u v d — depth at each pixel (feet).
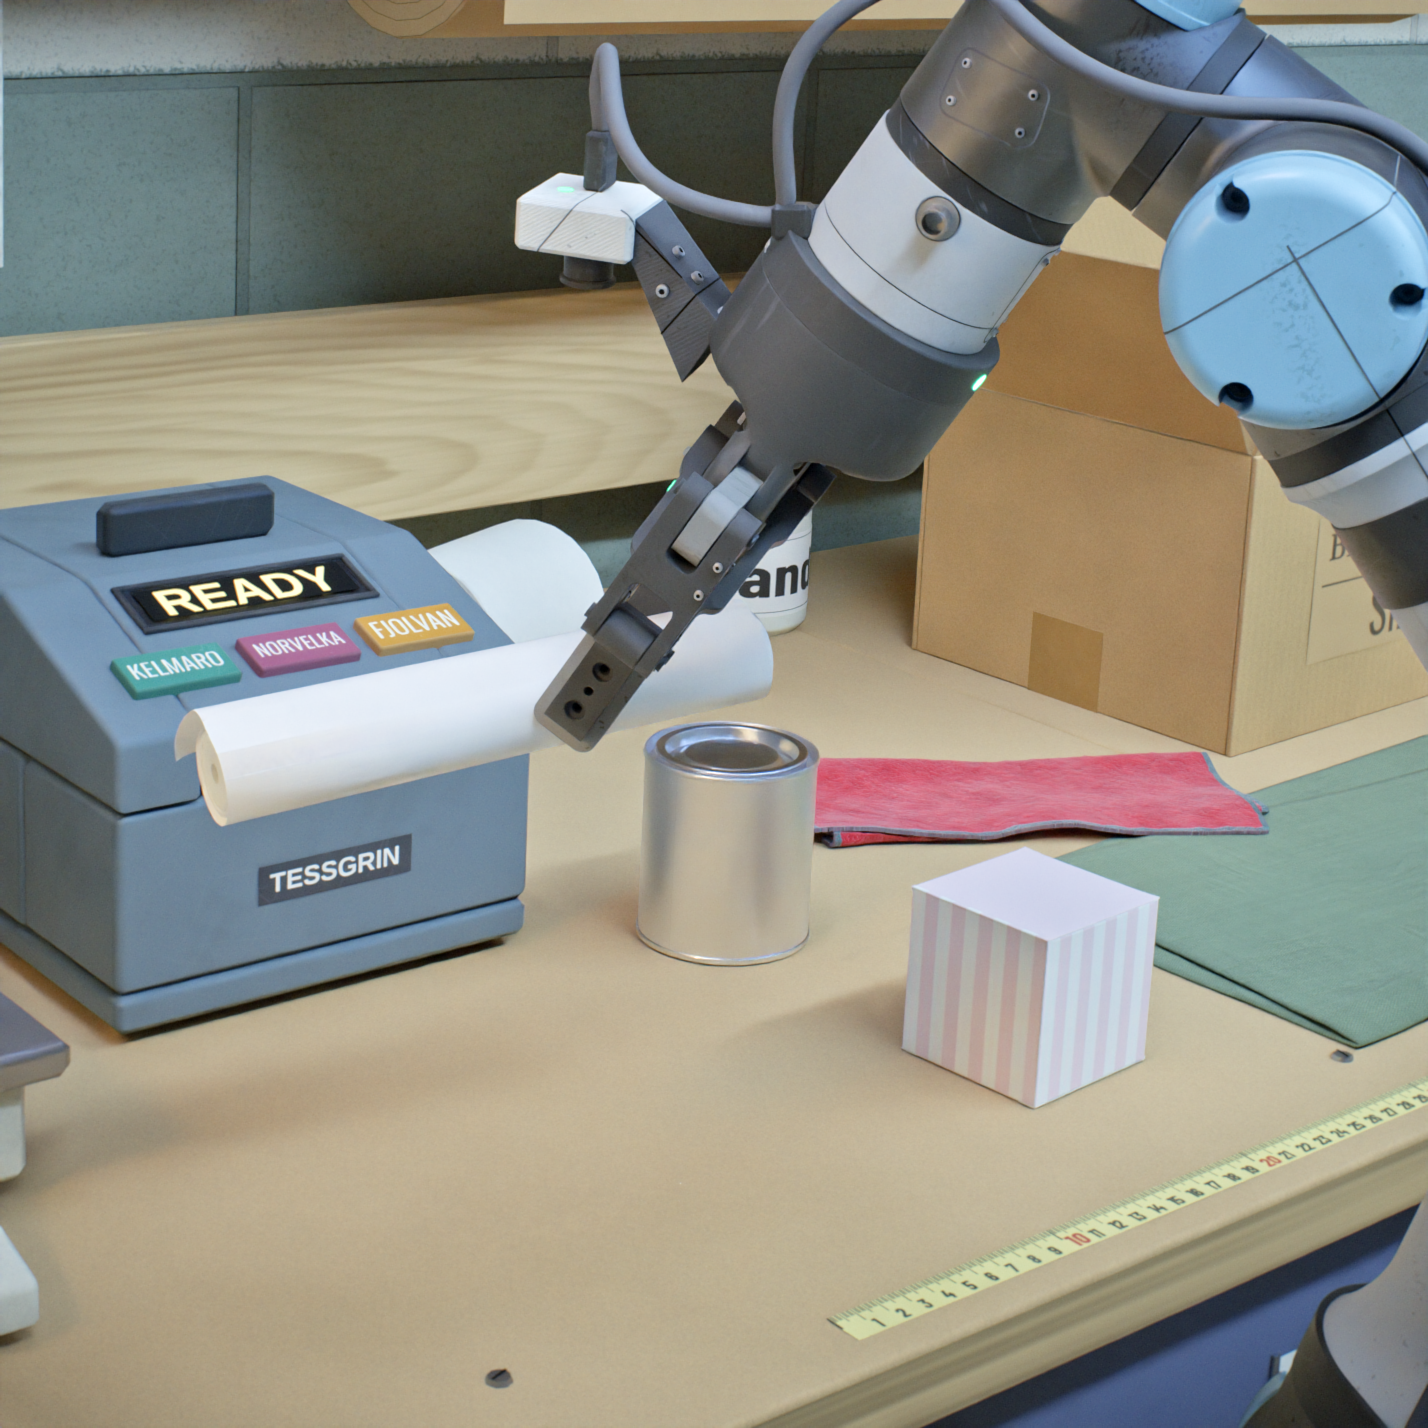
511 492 5.310
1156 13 2.471
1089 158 2.541
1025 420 5.044
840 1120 3.393
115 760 3.383
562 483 5.384
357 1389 2.762
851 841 4.277
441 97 5.229
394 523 5.352
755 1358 2.858
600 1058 3.527
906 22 5.016
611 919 3.968
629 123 5.523
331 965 3.644
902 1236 3.121
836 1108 3.424
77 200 4.793
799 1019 3.671
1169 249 2.131
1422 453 2.155
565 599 4.778
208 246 4.975
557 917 3.965
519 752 2.815
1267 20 5.670
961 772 4.598
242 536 3.875
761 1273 3.026
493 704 2.780
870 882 4.155
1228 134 2.476
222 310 5.019
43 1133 3.250
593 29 4.597
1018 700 5.046
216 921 3.515
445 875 3.736
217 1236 3.041
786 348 2.635
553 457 5.358
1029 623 5.092
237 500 3.849
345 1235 3.059
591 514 5.658
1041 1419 3.159
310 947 3.628
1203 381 2.133
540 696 2.802
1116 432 4.892
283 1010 3.616
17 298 4.757
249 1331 2.856
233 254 5.011
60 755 3.495
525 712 2.793
